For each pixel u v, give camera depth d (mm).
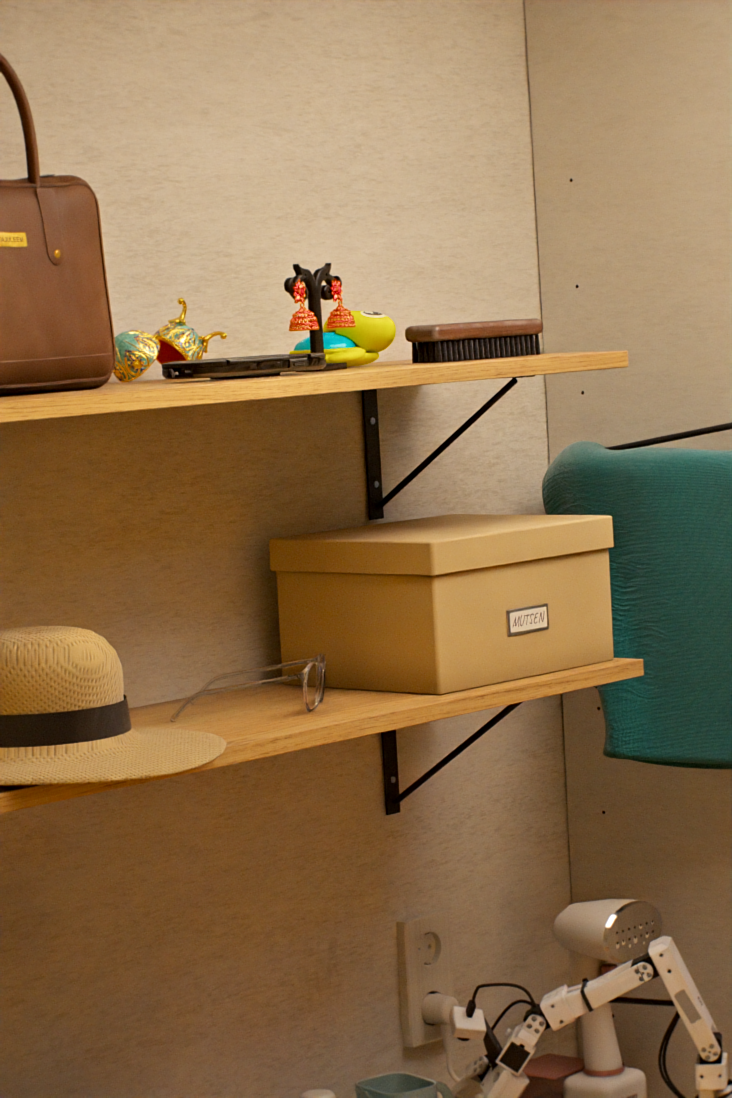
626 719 3399
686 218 3420
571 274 3543
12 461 2964
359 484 3347
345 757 3337
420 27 3413
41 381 2744
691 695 3361
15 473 2968
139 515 3096
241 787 3214
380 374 2924
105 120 3050
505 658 3121
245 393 2784
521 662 3140
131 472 3086
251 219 3212
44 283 2733
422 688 3062
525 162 3558
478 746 3509
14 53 2955
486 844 3523
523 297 3559
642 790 3549
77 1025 3039
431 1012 3414
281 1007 3265
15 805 2579
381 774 3382
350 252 3330
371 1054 3377
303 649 3176
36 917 2996
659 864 3543
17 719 2655
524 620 3140
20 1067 2982
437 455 3289
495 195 3517
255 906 3233
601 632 3238
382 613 3090
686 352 3440
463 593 3070
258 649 3230
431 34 3427
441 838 3462
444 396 3454
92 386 2815
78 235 2781
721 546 3318
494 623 3107
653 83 3431
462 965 3494
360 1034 3362
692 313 3428
